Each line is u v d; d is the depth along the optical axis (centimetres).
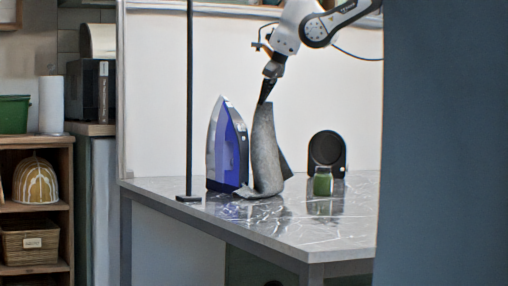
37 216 313.6
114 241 269.9
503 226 45.3
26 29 306.3
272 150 211.2
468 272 49.2
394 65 56.6
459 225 50.0
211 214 177.8
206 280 283.5
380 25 276.5
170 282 279.2
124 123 251.3
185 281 281.0
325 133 256.7
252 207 189.0
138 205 270.3
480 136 47.2
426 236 54.0
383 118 58.7
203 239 280.2
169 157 261.6
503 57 44.0
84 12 311.3
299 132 276.1
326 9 324.2
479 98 46.9
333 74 276.6
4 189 312.4
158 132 258.7
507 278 45.1
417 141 54.5
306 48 271.1
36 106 313.3
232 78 263.9
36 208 276.1
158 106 257.1
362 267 139.9
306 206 190.8
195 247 279.8
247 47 263.6
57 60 311.9
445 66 50.3
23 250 282.1
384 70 58.0
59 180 296.1
